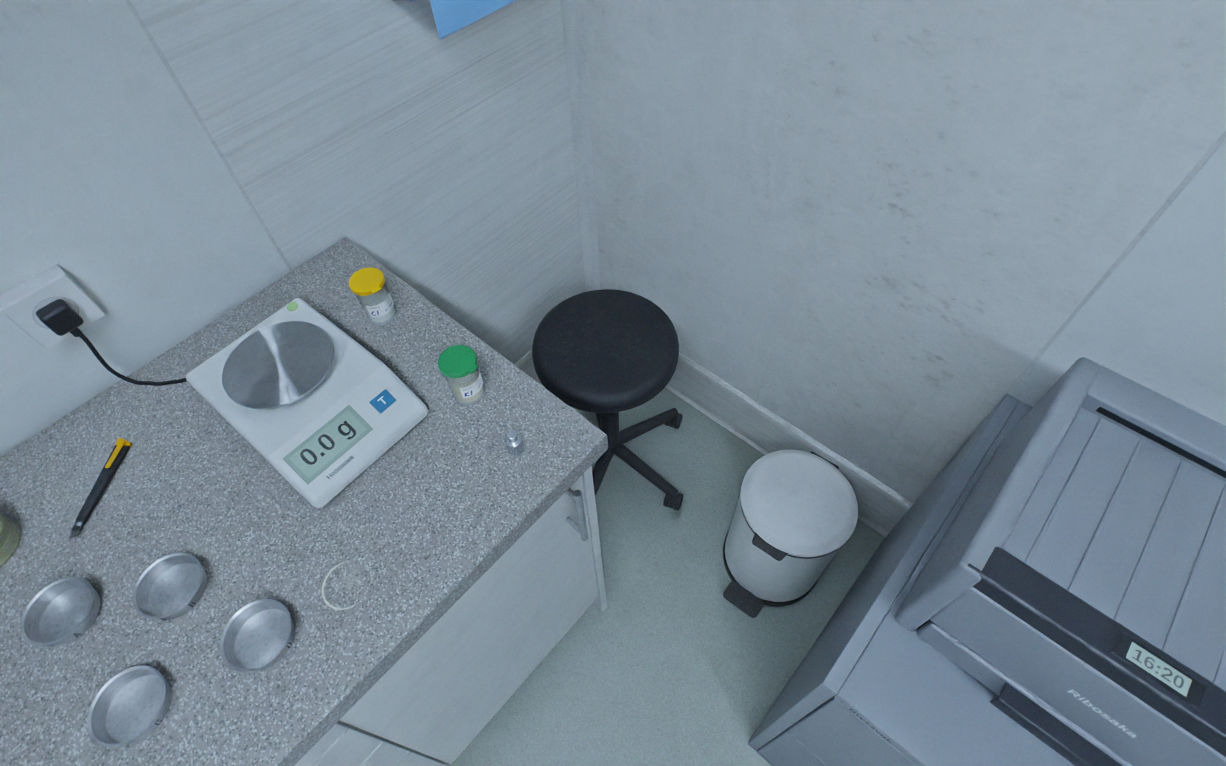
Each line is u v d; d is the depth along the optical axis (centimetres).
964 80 90.7
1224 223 80.8
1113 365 102.1
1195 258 85.3
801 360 153.4
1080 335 102.7
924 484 151.6
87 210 86.1
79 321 87.6
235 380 85.9
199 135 91.6
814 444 169.8
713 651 156.2
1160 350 95.8
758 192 129.5
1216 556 74.4
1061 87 83.4
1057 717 77.8
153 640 74.1
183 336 105.9
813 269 132.5
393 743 101.2
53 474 87.3
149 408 93.2
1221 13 69.3
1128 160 83.4
